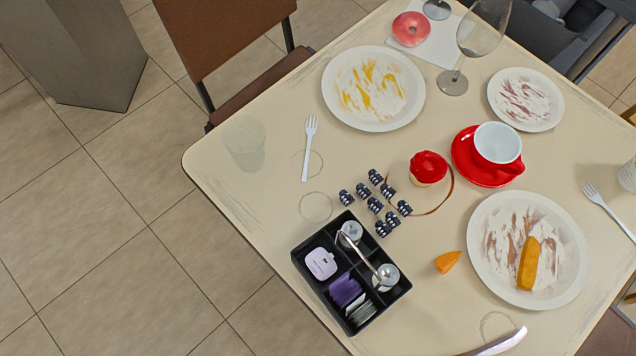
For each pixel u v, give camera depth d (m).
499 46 0.955
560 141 0.858
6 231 1.518
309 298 0.721
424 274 0.742
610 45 1.254
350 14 1.976
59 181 1.602
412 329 0.705
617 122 0.881
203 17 0.979
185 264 1.486
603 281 0.744
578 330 0.710
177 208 1.569
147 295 1.440
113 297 1.435
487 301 0.726
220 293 1.449
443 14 0.980
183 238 1.524
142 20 1.933
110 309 1.419
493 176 0.814
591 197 0.808
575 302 0.729
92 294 1.437
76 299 1.429
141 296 1.438
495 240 0.769
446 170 0.773
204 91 1.163
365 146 0.843
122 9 1.582
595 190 0.813
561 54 1.258
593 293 0.735
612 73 1.874
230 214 0.779
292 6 1.171
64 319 1.402
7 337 1.375
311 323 1.416
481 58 0.940
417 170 0.768
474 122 0.872
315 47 1.892
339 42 0.949
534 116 0.879
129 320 1.406
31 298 1.426
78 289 1.442
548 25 1.100
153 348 1.373
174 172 1.628
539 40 1.158
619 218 0.793
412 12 0.952
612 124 0.878
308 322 1.417
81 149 1.659
